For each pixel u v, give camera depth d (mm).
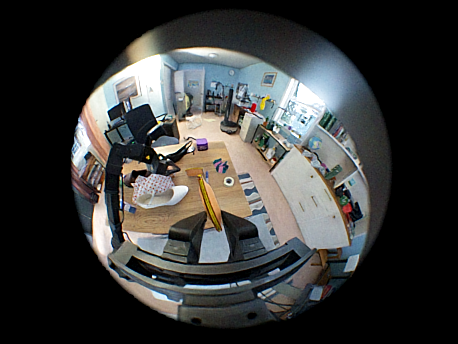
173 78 1767
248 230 57
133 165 352
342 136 401
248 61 1337
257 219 495
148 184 255
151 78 713
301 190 921
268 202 1177
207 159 519
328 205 535
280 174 1304
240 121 2513
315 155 710
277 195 1285
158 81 877
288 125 1408
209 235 385
